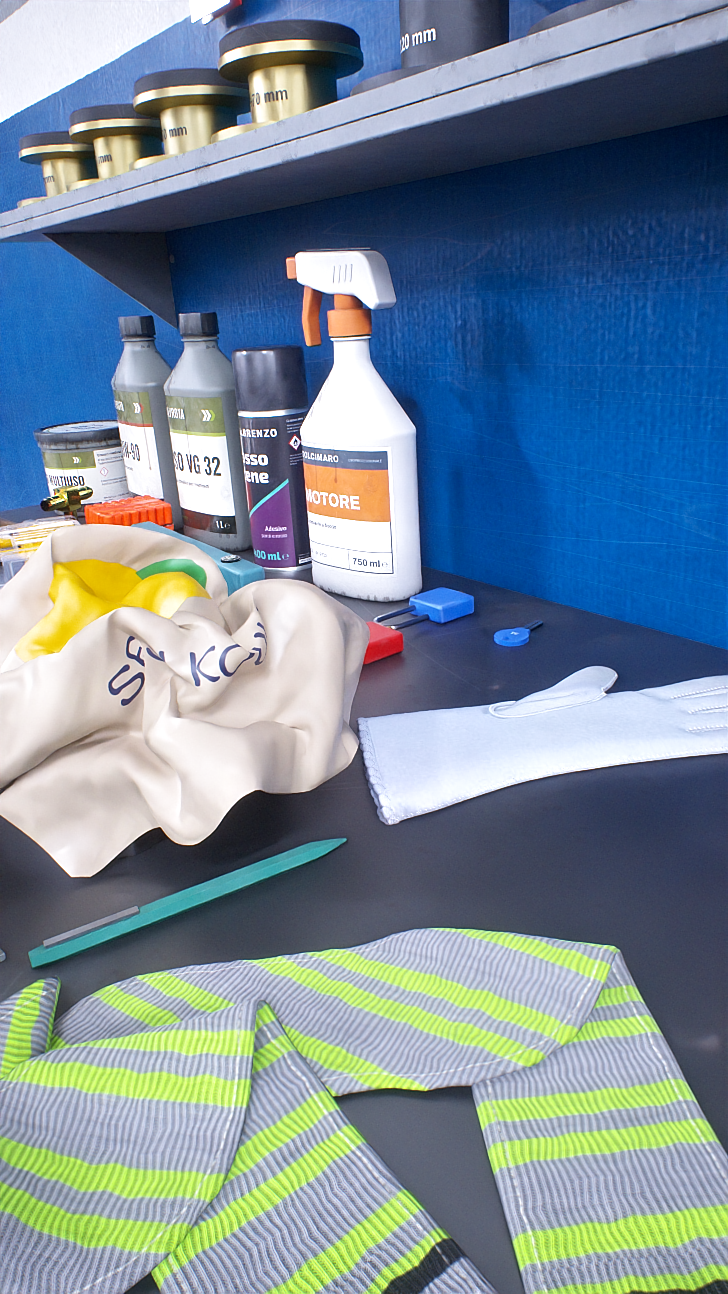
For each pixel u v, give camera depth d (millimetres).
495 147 585
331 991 322
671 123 540
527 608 698
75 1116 267
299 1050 297
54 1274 228
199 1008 318
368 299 660
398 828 422
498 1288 226
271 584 413
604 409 650
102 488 1096
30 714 360
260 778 346
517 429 720
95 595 417
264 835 423
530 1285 224
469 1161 259
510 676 578
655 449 625
